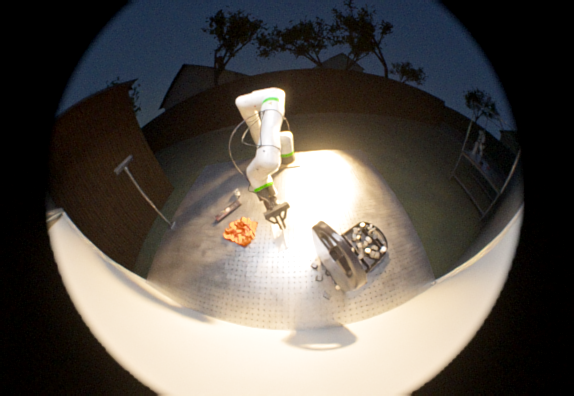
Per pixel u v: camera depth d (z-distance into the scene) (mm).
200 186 1094
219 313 380
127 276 260
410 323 100
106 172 796
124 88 774
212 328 220
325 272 485
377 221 633
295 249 605
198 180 1176
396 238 528
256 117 810
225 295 449
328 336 218
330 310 370
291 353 132
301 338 229
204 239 685
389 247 507
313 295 432
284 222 669
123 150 1116
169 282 460
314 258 557
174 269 526
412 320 107
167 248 630
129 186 1279
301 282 483
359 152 1190
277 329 335
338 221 692
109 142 795
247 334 243
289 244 629
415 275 351
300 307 401
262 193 623
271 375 56
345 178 932
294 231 680
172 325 124
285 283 487
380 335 120
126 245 1018
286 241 643
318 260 547
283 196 879
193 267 549
